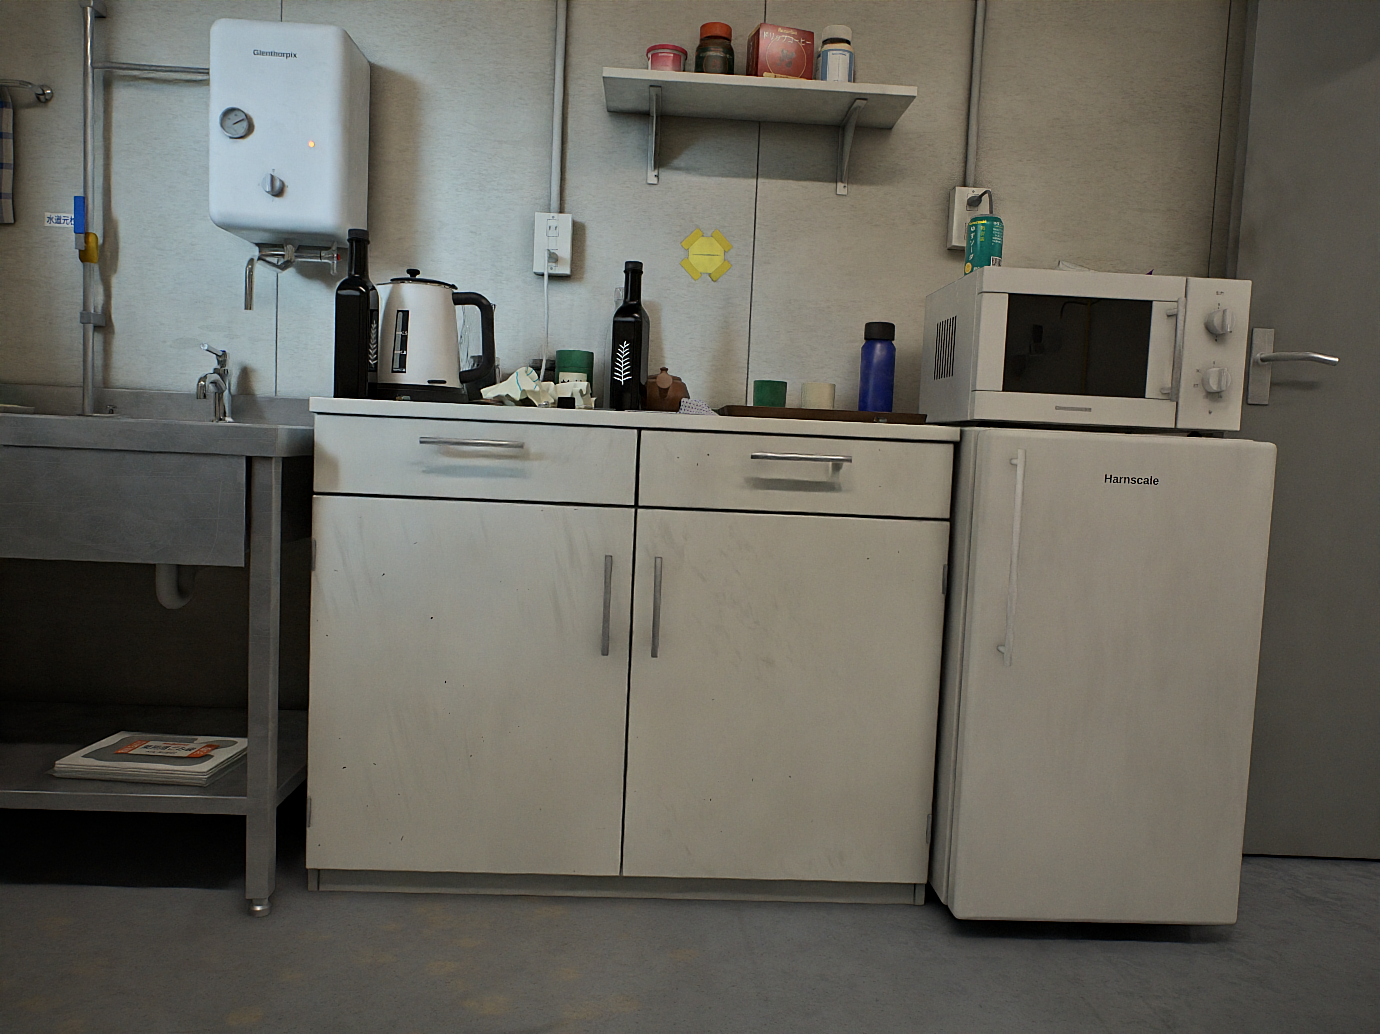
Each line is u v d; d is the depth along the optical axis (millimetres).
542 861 1696
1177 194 2114
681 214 2072
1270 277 1949
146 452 1527
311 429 1682
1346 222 1942
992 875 1610
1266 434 1970
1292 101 1925
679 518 1663
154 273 2034
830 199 2083
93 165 1977
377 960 1490
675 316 2086
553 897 1719
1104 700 1597
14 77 1994
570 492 1652
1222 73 2099
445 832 1685
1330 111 1927
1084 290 1642
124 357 2043
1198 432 1735
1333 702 2010
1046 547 1575
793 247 2087
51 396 2027
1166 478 1575
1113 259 2118
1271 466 1581
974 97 2060
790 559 1677
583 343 2082
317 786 1670
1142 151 2104
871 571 1684
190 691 2099
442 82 2031
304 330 2055
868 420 1733
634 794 1694
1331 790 2023
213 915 1603
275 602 1583
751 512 1686
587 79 2044
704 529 1667
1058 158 2097
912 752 1710
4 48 1990
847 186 2082
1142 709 1601
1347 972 1585
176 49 2004
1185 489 1578
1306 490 1979
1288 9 1912
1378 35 1917
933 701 1705
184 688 2098
